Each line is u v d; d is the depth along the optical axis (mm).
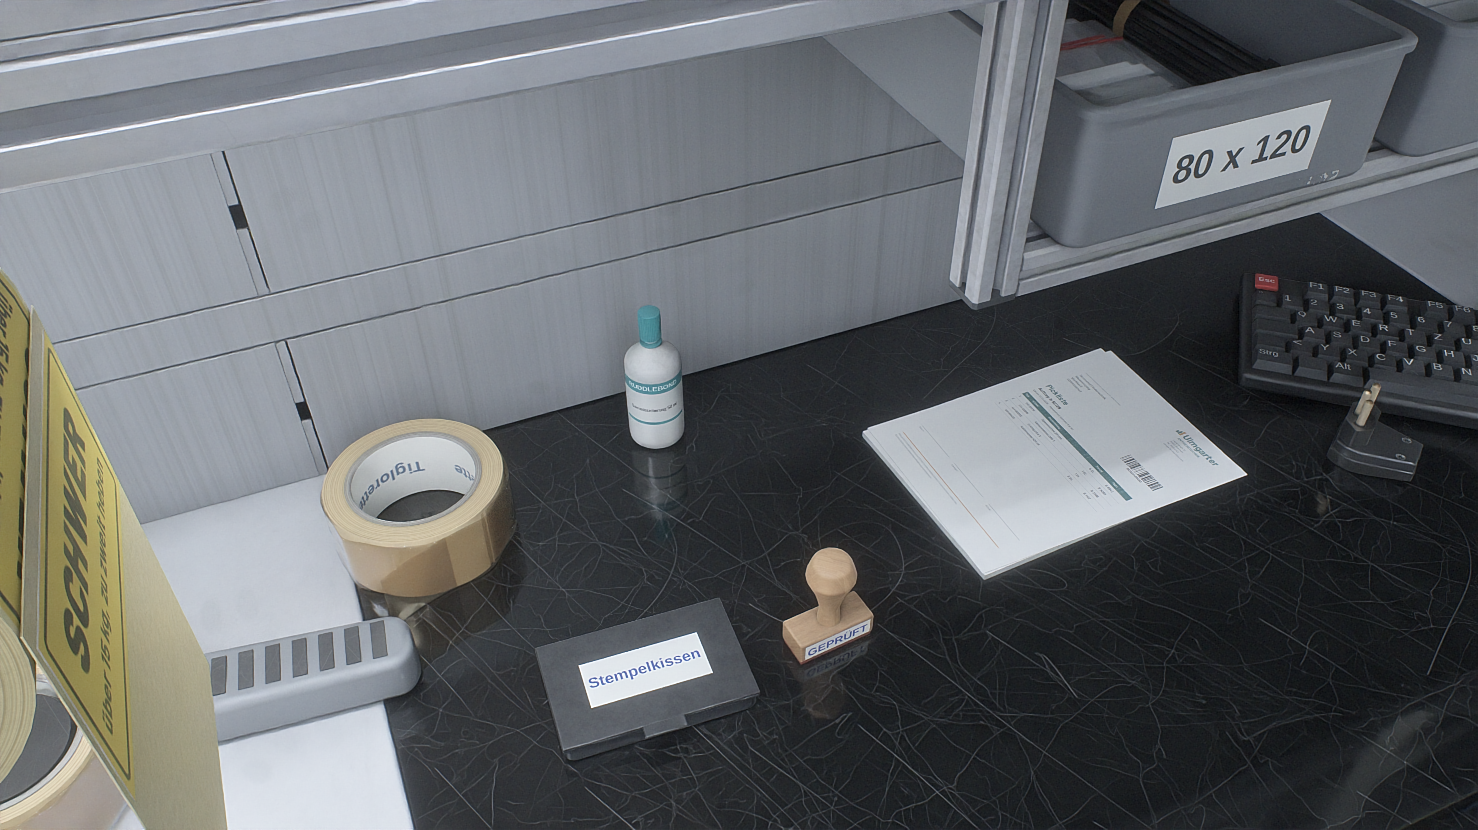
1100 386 869
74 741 592
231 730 643
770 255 848
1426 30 477
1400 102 497
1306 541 760
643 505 787
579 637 686
